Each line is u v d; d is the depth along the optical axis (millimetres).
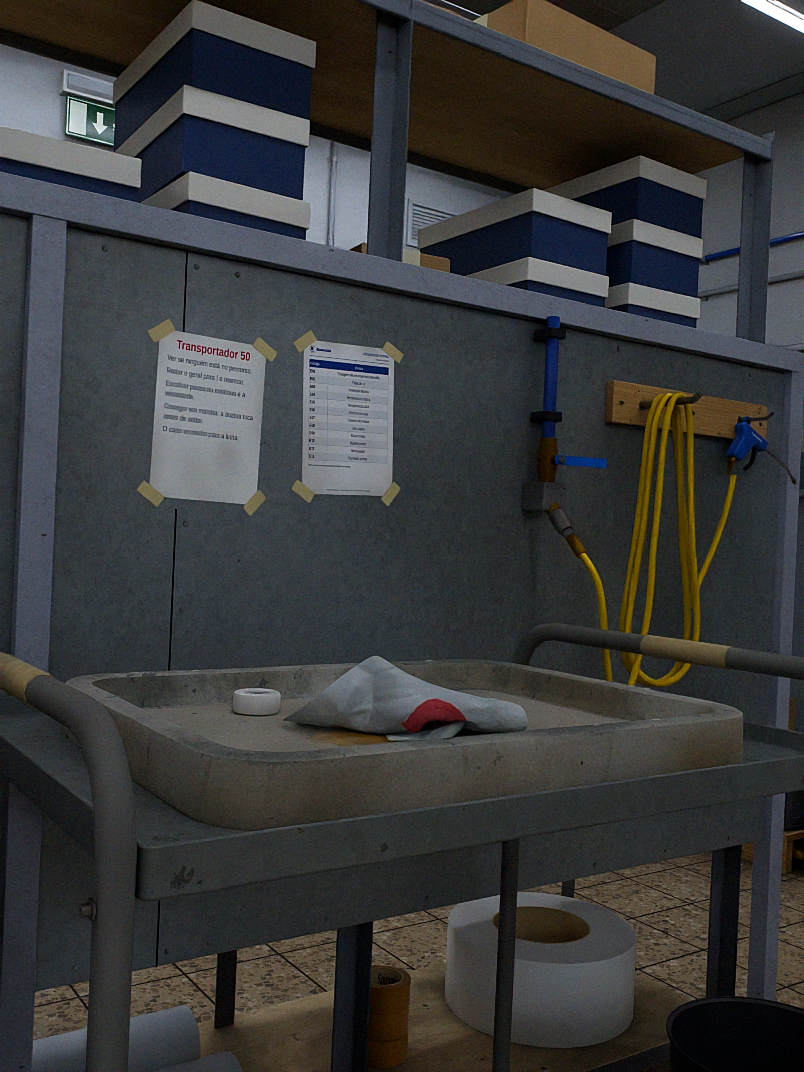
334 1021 1563
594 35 1921
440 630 1530
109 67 1779
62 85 3897
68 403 1213
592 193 2039
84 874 1240
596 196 2030
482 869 1589
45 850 1213
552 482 1583
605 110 1893
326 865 667
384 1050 1796
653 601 1788
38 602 1182
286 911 1397
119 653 1256
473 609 1564
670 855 1833
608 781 887
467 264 1940
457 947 2011
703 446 1850
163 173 1505
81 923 1240
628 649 1286
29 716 1091
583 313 1647
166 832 703
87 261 1220
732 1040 1659
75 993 2292
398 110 1565
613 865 1752
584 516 1689
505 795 822
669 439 1799
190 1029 1725
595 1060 1860
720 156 2090
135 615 1266
